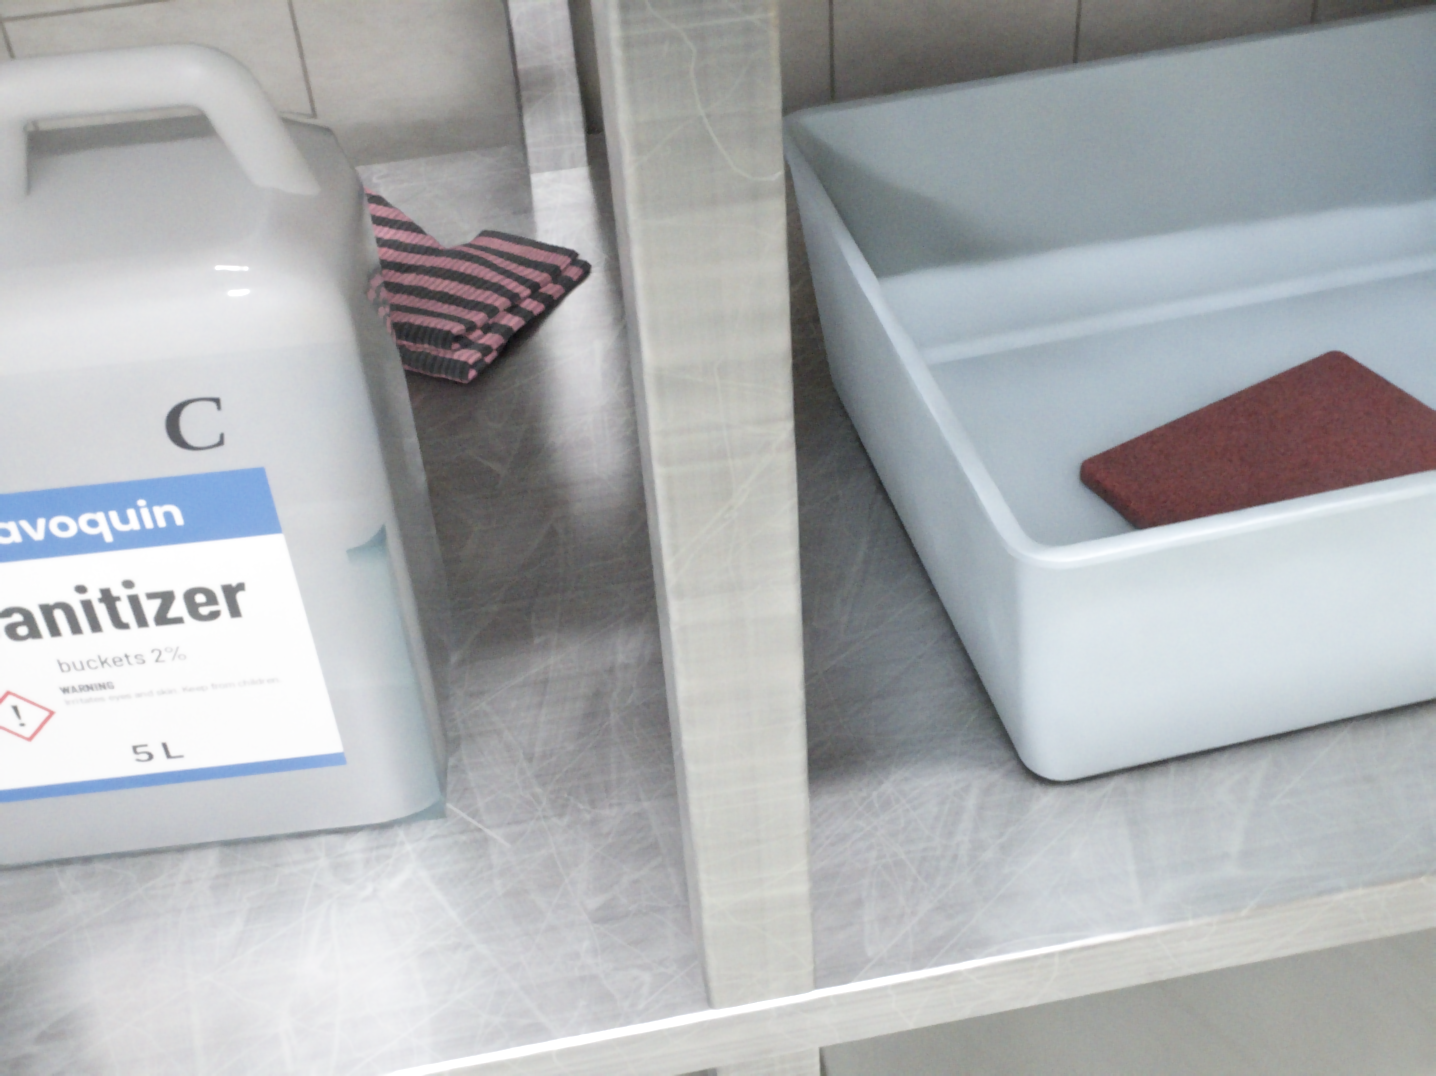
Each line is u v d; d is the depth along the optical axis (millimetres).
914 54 1092
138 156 571
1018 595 594
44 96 527
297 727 624
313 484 561
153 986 620
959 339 866
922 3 1072
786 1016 606
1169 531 570
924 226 830
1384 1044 806
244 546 571
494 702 713
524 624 746
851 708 700
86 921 643
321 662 607
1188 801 656
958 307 856
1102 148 829
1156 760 668
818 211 729
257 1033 603
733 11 381
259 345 528
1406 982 829
